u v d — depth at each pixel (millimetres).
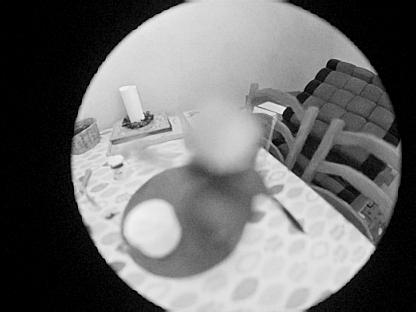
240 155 125
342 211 489
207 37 777
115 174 467
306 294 267
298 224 392
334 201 509
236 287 280
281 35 972
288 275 301
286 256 334
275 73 1159
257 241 360
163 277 277
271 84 1209
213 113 122
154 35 644
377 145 357
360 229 434
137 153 141
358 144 401
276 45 1007
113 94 711
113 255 295
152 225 281
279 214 423
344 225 395
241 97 1146
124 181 475
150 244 237
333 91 695
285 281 291
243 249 344
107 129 734
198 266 304
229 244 346
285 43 1028
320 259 327
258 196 168
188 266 301
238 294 270
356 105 598
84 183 425
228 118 121
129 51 629
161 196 439
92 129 575
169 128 729
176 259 311
